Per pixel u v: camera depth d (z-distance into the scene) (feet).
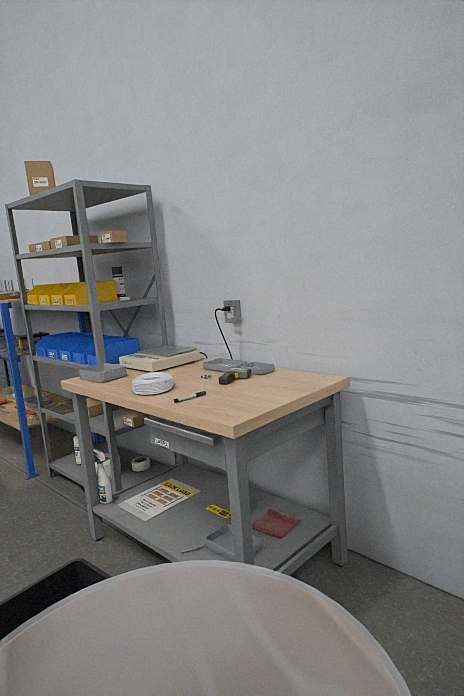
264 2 6.545
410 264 5.751
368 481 6.750
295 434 6.075
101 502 7.919
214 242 8.068
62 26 10.080
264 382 6.449
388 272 5.965
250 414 5.144
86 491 7.850
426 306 5.707
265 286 7.439
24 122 12.086
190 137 8.015
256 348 7.824
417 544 6.392
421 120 5.380
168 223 8.840
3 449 12.694
